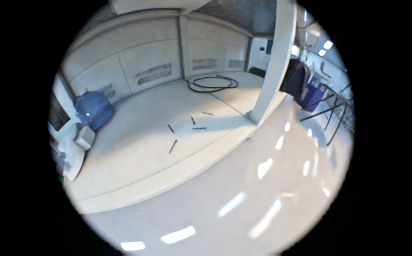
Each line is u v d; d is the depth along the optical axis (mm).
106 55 287
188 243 112
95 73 296
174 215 194
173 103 469
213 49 769
